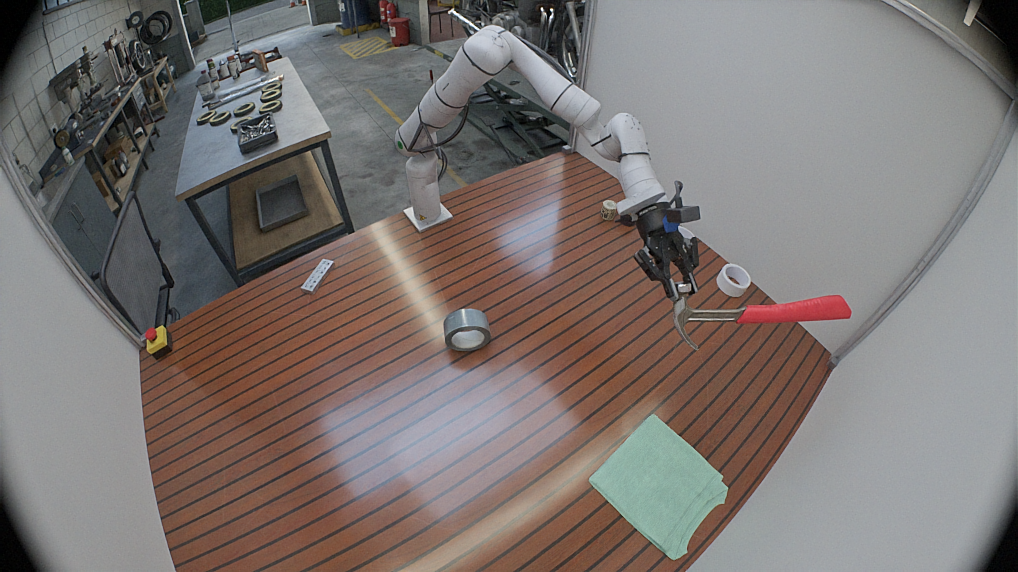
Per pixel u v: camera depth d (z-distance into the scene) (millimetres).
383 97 3852
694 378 919
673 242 665
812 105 735
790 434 807
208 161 1501
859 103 625
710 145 1059
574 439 819
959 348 296
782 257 1009
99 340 670
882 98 567
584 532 687
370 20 6133
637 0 988
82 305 631
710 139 1049
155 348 844
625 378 919
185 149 1609
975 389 213
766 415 845
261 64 2281
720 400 877
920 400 334
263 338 947
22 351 342
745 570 430
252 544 611
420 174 1100
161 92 4190
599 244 1219
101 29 2577
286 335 959
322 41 5781
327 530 659
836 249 843
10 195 355
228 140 1627
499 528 691
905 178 597
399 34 5038
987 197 372
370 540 657
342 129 3372
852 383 675
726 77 902
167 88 4474
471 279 1108
